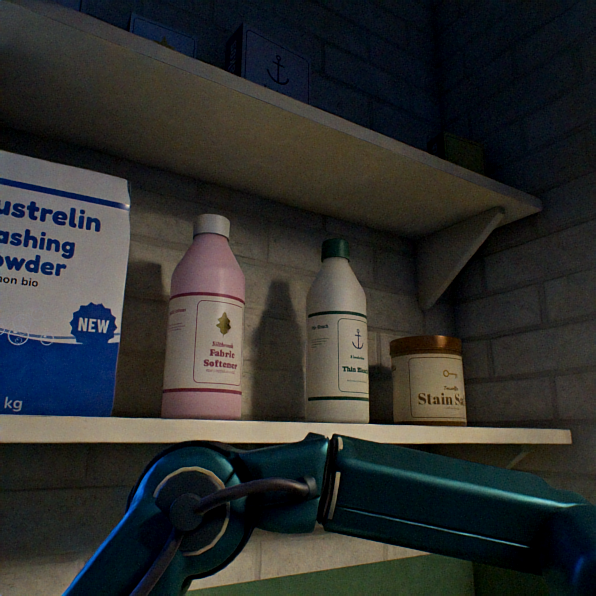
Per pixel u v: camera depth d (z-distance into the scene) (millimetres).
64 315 484
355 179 768
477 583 891
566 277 836
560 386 818
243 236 796
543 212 887
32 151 655
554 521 250
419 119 1092
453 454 853
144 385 667
